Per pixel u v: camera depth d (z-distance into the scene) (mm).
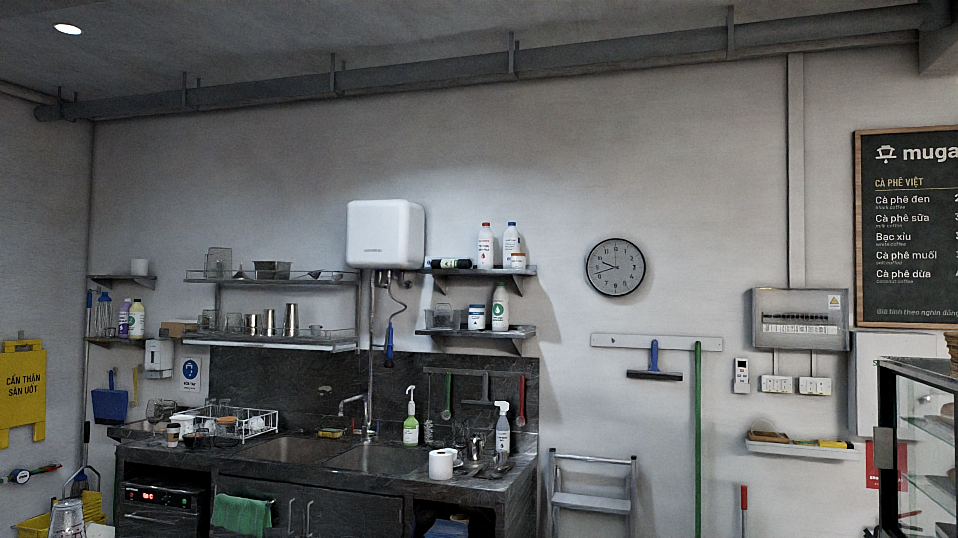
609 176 2943
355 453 3055
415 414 3188
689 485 2767
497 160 3121
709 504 2737
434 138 3235
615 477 2868
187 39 2811
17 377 3482
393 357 3242
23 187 3550
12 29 2732
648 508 2816
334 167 3413
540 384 2998
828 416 2610
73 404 3846
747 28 2387
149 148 3829
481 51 2895
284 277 3317
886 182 2575
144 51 2961
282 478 2722
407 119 3289
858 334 2468
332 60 2948
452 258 3000
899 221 2553
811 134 2682
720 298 2764
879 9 2257
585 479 2909
